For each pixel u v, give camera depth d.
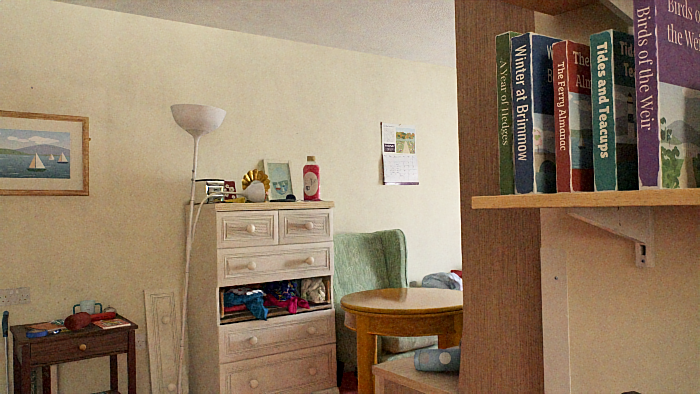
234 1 3.220
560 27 0.967
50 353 2.692
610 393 0.902
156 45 3.461
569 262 0.958
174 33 3.527
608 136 0.707
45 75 3.111
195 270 3.388
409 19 3.609
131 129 3.364
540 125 0.792
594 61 0.720
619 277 0.888
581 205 0.701
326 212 3.539
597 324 0.919
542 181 0.792
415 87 4.661
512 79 0.810
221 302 3.150
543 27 0.994
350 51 4.294
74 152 3.177
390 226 4.472
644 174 0.652
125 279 3.323
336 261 3.913
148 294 3.372
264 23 3.616
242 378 3.191
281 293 3.366
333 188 4.174
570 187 0.741
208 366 3.240
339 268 3.908
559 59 0.752
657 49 0.640
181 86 3.543
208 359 3.239
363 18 3.568
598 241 0.916
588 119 0.768
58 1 3.152
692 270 0.801
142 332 3.370
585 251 0.934
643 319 0.858
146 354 3.380
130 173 3.354
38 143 3.077
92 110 3.244
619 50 0.710
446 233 4.819
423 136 4.697
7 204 2.993
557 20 0.971
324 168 4.133
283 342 3.351
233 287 3.485
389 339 3.421
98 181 3.252
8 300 2.957
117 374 3.219
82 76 3.218
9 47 3.017
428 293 2.918
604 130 0.711
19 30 3.045
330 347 3.530
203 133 3.224
